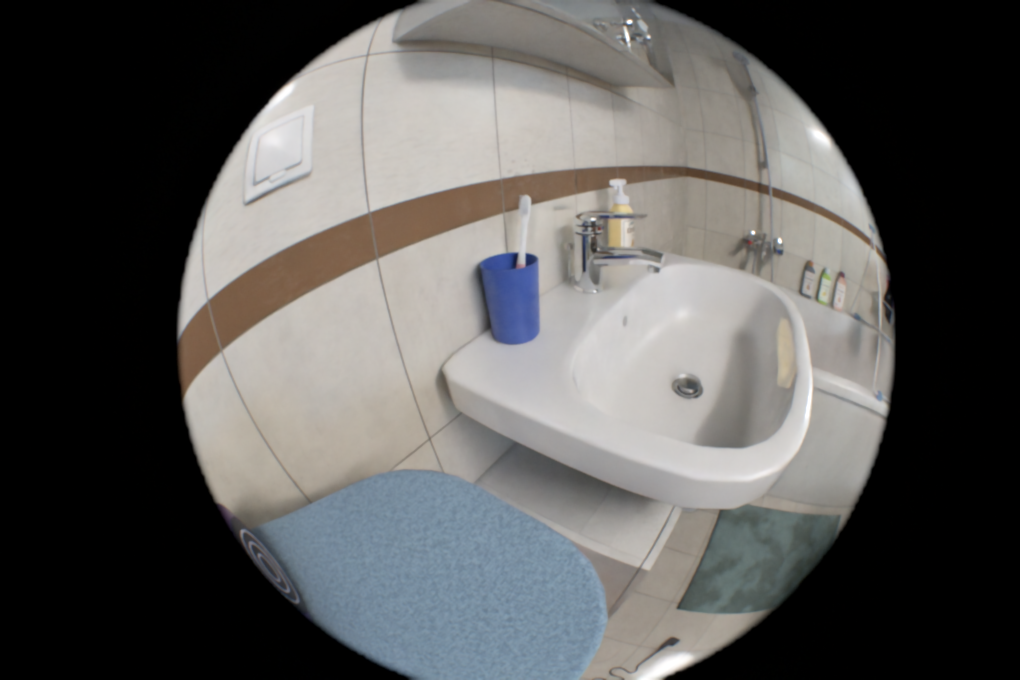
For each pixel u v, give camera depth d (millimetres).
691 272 694
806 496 838
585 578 128
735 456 255
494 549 146
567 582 127
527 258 442
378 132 257
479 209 410
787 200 1053
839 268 983
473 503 172
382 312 337
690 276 698
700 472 249
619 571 420
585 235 515
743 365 582
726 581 704
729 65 795
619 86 593
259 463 222
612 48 315
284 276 228
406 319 367
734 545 826
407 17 160
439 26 190
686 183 1319
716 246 1413
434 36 221
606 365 539
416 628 98
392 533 150
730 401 507
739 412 478
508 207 453
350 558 130
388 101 247
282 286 229
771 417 394
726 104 985
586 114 542
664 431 474
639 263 498
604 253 520
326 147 217
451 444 483
